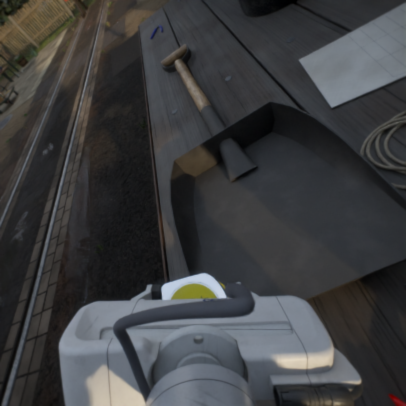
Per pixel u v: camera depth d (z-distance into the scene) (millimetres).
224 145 529
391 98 446
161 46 1186
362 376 282
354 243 310
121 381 153
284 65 646
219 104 698
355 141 436
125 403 156
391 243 289
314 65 581
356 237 313
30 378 1531
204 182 553
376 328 296
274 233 379
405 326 286
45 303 1834
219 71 794
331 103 498
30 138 4353
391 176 377
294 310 201
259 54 732
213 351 161
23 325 1863
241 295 66
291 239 358
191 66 913
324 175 398
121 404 156
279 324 188
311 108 525
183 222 467
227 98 694
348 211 339
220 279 377
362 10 608
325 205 363
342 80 515
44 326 1710
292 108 449
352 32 576
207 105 645
